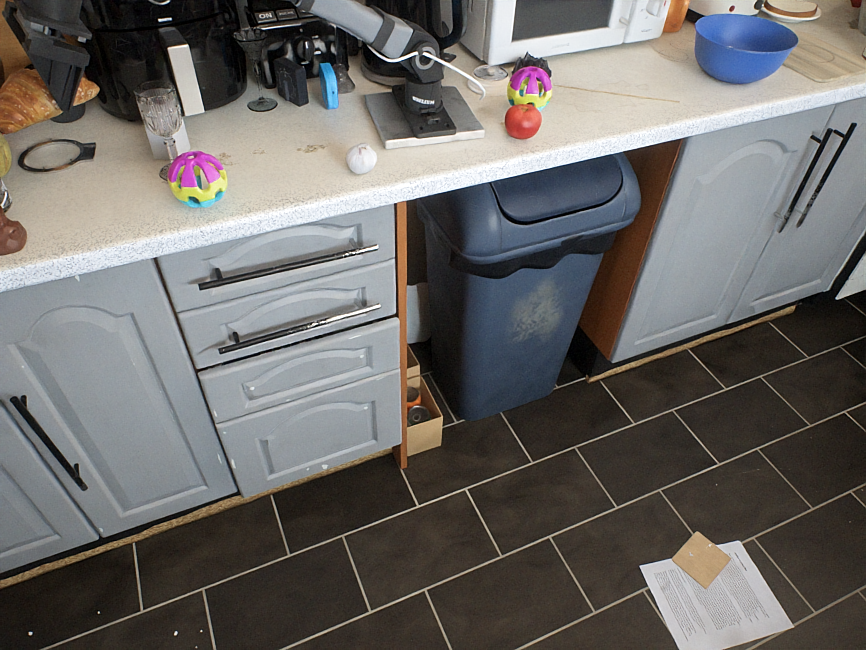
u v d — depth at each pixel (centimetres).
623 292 165.1
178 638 140.5
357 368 134.4
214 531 158.0
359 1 142.5
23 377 103.8
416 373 178.2
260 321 116.3
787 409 189.3
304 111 119.9
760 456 177.5
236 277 103.0
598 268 156.3
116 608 144.6
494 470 172.2
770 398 192.0
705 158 136.0
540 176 129.6
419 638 141.8
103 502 131.9
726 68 128.1
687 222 149.1
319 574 151.2
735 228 158.7
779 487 170.8
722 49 125.9
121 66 105.6
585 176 132.0
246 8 119.9
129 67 105.9
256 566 152.2
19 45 118.8
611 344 176.8
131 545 155.0
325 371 130.0
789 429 184.2
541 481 170.2
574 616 146.0
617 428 182.9
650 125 119.6
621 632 143.8
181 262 101.3
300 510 162.6
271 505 163.3
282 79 120.2
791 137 143.1
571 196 130.8
